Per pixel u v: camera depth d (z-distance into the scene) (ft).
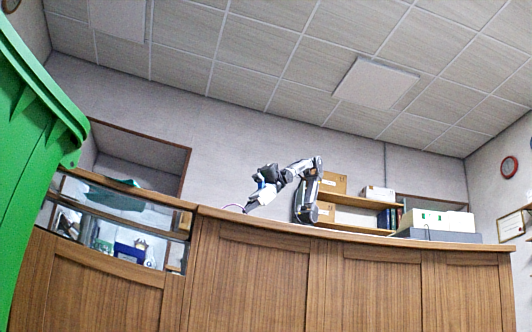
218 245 3.515
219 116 12.049
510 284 4.559
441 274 4.299
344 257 3.992
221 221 3.679
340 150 13.250
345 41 10.162
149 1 8.972
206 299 3.089
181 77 11.476
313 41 10.179
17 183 1.566
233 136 11.847
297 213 5.281
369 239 4.167
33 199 1.678
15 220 1.482
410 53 10.471
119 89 10.913
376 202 11.682
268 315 3.255
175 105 11.558
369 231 11.127
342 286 3.771
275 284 3.503
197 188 10.298
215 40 10.165
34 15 8.412
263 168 4.767
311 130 13.255
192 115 11.633
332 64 10.894
